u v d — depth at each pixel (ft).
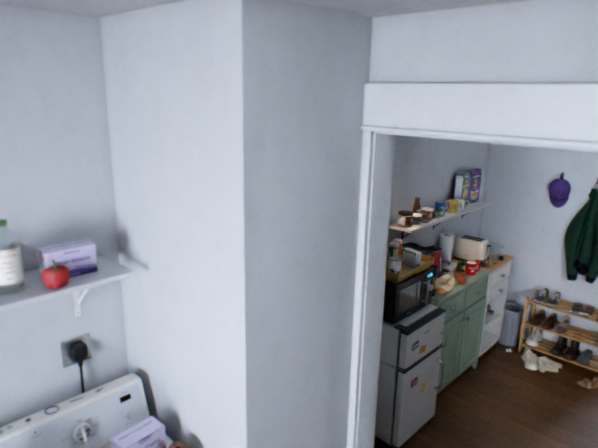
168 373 6.261
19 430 5.478
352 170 5.725
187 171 5.154
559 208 13.903
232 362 5.190
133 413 6.364
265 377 5.297
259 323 5.063
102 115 6.142
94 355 6.693
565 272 14.089
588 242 13.148
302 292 5.481
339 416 6.562
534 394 12.392
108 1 4.812
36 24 5.414
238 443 5.387
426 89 5.054
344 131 5.477
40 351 6.142
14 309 5.820
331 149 5.372
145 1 4.769
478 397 12.219
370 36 5.491
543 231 14.315
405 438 10.339
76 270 5.703
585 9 4.044
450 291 11.415
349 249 5.987
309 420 6.064
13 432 5.440
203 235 5.154
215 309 5.241
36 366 6.142
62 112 5.789
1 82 5.277
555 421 11.370
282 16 4.497
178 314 5.816
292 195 5.056
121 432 6.245
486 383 12.826
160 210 5.686
